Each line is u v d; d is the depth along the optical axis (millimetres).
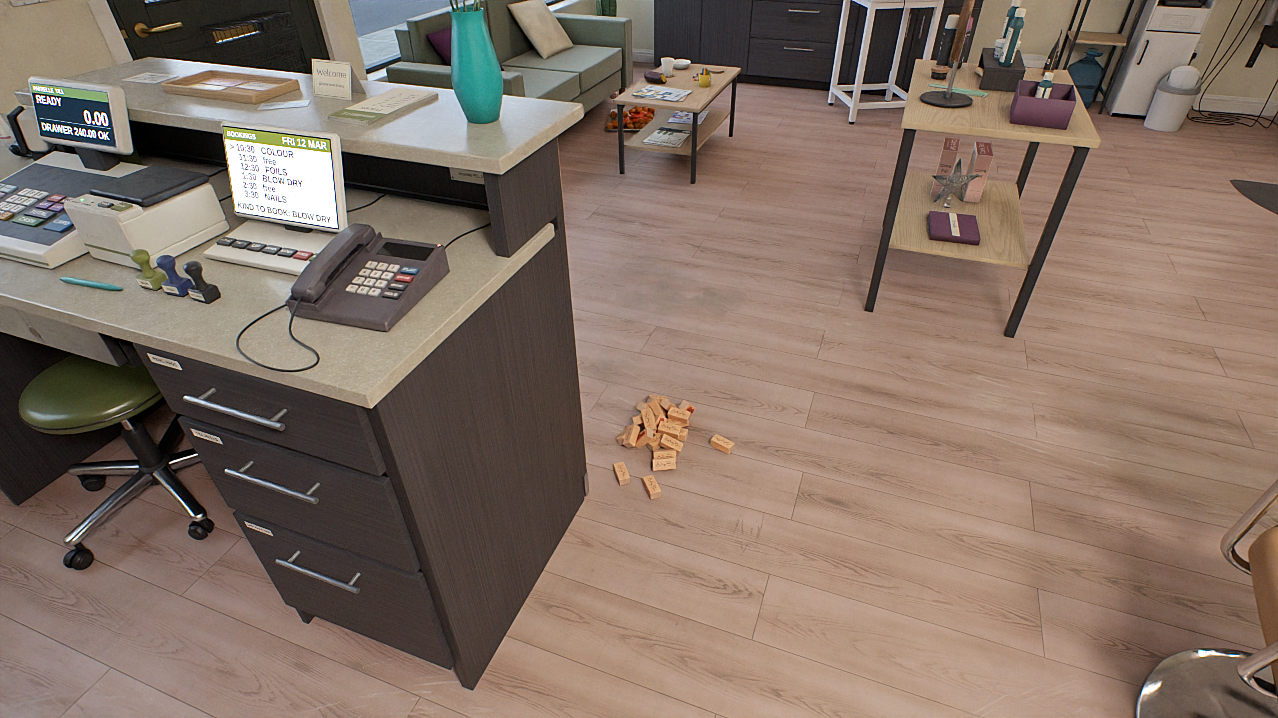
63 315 1129
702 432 2175
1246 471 2020
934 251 2528
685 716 1459
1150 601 1673
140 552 1816
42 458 1982
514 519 1522
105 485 2011
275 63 3089
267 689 1514
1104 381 2367
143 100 1407
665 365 2461
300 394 1007
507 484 1450
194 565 1781
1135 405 2263
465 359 1186
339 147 1182
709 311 2749
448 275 1208
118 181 1249
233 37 2902
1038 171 3919
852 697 1489
